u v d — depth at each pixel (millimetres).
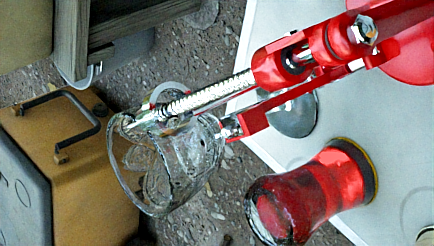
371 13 359
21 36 1809
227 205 2331
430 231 582
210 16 2057
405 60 504
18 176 2340
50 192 2294
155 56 2345
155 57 2347
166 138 499
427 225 590
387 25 363
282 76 387
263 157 720
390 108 579
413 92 556
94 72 2183
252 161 2153
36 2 1779
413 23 373
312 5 604
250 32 672
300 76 392
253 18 663
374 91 585
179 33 2212
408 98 561
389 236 627
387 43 511
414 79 504
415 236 604
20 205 2420
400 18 369
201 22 2097
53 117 2496
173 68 2297
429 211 583
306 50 376
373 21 349
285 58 390
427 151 564
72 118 2506
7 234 2635
